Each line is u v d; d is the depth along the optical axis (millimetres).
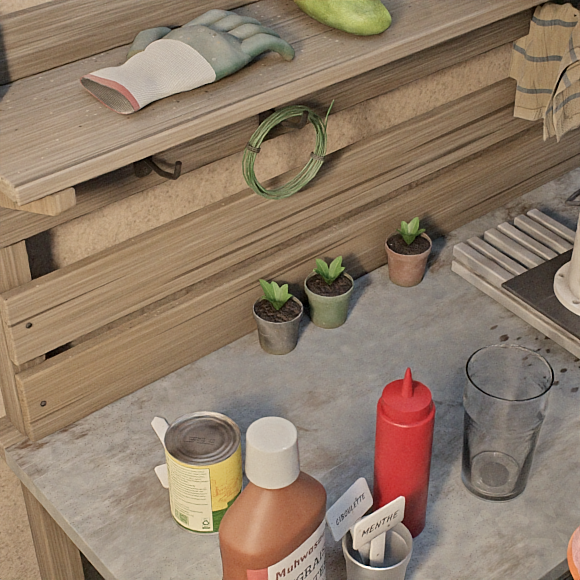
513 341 1401
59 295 1186
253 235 1332
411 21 1185
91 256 1205
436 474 1227
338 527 1057
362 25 1134
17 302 1155
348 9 1131
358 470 1232
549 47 1464
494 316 1441
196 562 1136
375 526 1045
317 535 967
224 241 1305
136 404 1318
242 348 1395
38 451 1259
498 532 1163
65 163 965
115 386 1307
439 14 1198
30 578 1508
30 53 1078
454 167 1667
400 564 1043
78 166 964
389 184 1448
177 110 1037
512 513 1183
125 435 1278
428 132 1447
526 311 1422
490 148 1701
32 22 1064
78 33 1101
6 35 1053
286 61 1114
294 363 1372
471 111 1483
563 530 1165
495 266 1456
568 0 1501
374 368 1364
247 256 1343
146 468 1237
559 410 1305
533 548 1147
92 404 1297
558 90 1457
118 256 1212
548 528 1167
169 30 1131
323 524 974
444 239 1576
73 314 1211
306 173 1283
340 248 1448
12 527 1439
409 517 1132
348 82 1308
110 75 1039
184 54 1055
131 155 994
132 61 1064
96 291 1217
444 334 1414
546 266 1445
